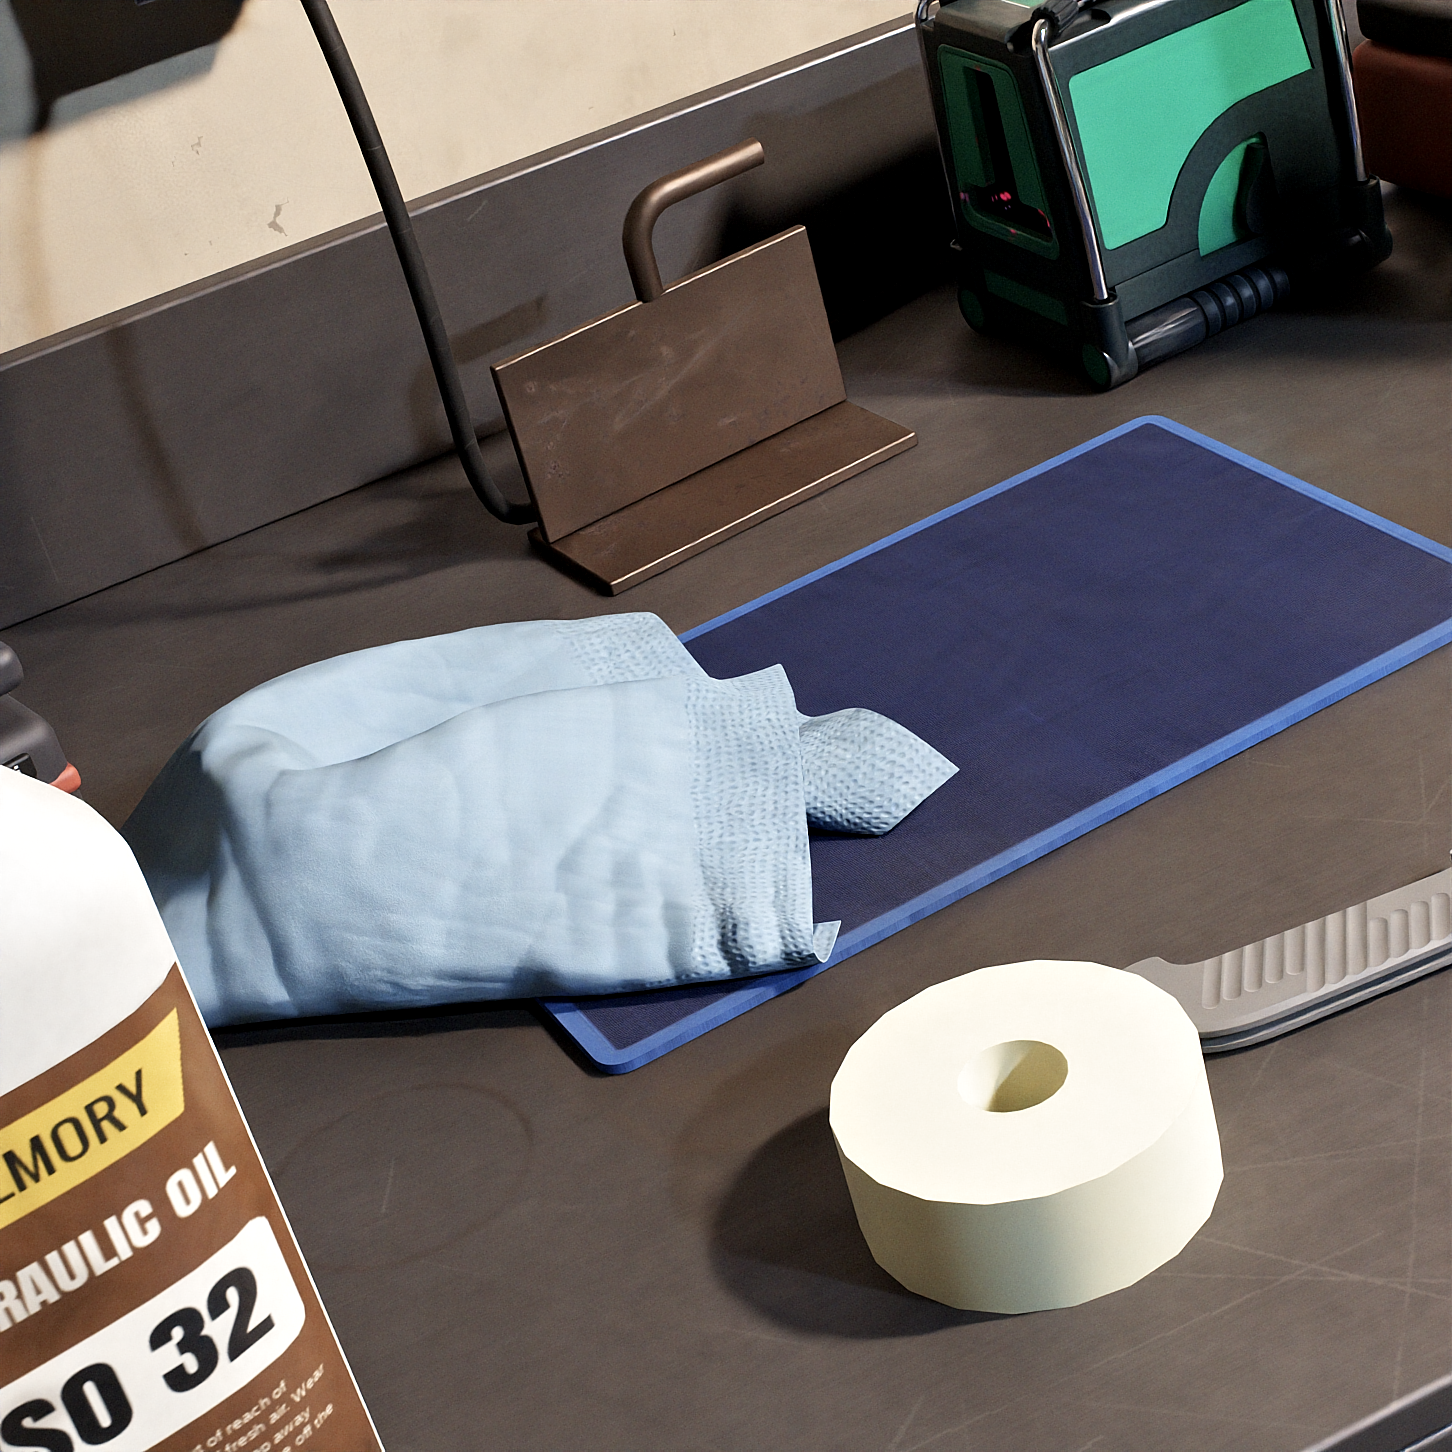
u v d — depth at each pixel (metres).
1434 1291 0.560
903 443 0.937
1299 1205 0.590
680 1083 0.676
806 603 0.858
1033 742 0.761
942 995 0.631
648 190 0.907
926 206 1.063
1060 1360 0.569
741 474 0.943
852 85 1.032
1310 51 0.937
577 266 1.018
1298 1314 0.564
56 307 0.986
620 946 0.701
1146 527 0.848
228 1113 0.516
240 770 0.751
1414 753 0.720
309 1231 0.662
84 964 0.483
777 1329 0.596
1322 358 0.924
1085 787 0.736
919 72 1.040
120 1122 0.495
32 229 0.972
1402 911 0.651
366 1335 0.626
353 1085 0.708
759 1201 0.632
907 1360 0.579
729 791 0.745
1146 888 0.698
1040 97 0.898
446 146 1.018
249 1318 0.525
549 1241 0.638
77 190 0.973
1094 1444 0.547
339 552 0.978
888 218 1.059
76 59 0.956
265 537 1.004
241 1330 0.524
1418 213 1.004
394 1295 0.635
